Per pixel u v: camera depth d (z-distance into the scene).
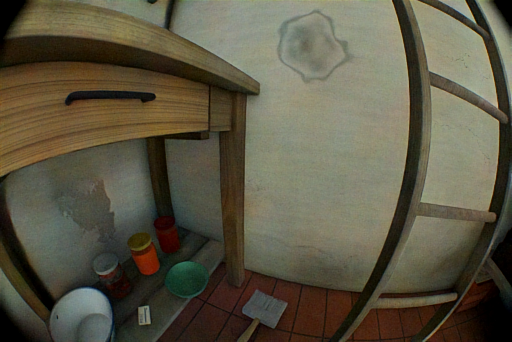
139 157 0.595
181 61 0.183
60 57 0.058
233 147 0.456
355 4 0.301
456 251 0.355
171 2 0.469
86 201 0.377
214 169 0.644
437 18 0.179
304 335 0.422
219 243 0.647
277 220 0.611
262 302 0.538
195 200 0.730
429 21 0.205
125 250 0.539
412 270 0.461
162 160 0.626
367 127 0.422
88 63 0.095
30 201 0.167
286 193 0.569
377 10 0.281
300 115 0.483
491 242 0.119
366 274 0.543
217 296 0.583
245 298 0.587
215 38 0.490
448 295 0.195
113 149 0.471
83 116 0.111
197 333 0.407
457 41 0.172
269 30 0.427
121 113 0.160
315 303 0.555
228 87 0.371
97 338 0.155
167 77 0.216
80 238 0.343
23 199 0.141
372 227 0.492
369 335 0.361
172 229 0.557
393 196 0.441
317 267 0.611
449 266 0.377
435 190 0.372
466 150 0.284
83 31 0.053
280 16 0.398
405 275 0.477
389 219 0.462
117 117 0.156
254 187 0.605
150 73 0.185
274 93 0.489
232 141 0.452
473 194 0.292
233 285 0.644
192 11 0.476
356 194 0.486
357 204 0.493
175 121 0.257
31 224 0.162
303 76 0.444
